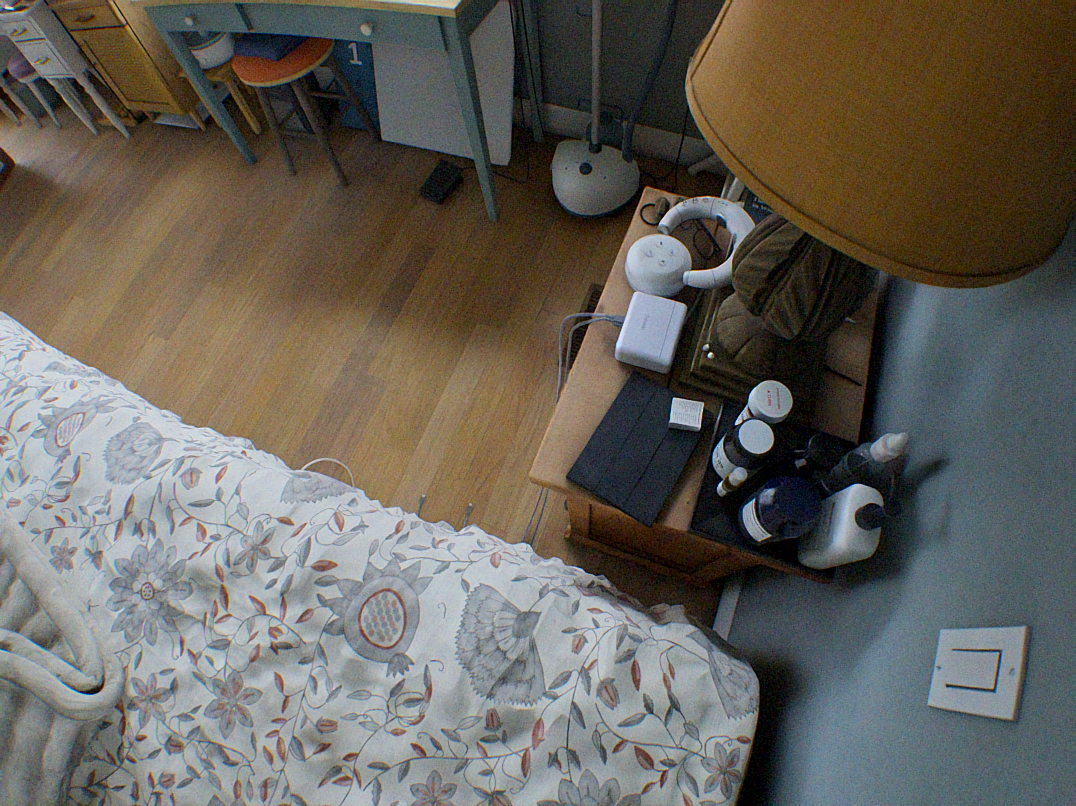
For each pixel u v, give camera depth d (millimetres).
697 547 976
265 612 645
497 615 647
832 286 529
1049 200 279
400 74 1708
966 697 368
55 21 1474
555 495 1402
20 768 497
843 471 628
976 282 326
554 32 1550
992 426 465
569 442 737
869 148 291
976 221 292
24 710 529
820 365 754
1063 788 242
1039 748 278
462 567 721
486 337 1587
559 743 574
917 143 272
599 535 1242
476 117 1360
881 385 775
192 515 700
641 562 1264
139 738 571
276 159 1920
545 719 585
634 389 751
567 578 752
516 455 1446
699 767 575
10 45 1801
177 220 1825
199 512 705
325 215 1794
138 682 603
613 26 1468
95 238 1821
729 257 793
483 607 654
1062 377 379
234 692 608
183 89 1817
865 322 800
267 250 1745
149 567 660
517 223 1751
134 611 637
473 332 1594
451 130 1801
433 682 610
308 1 1120
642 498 693
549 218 1755
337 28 1192
